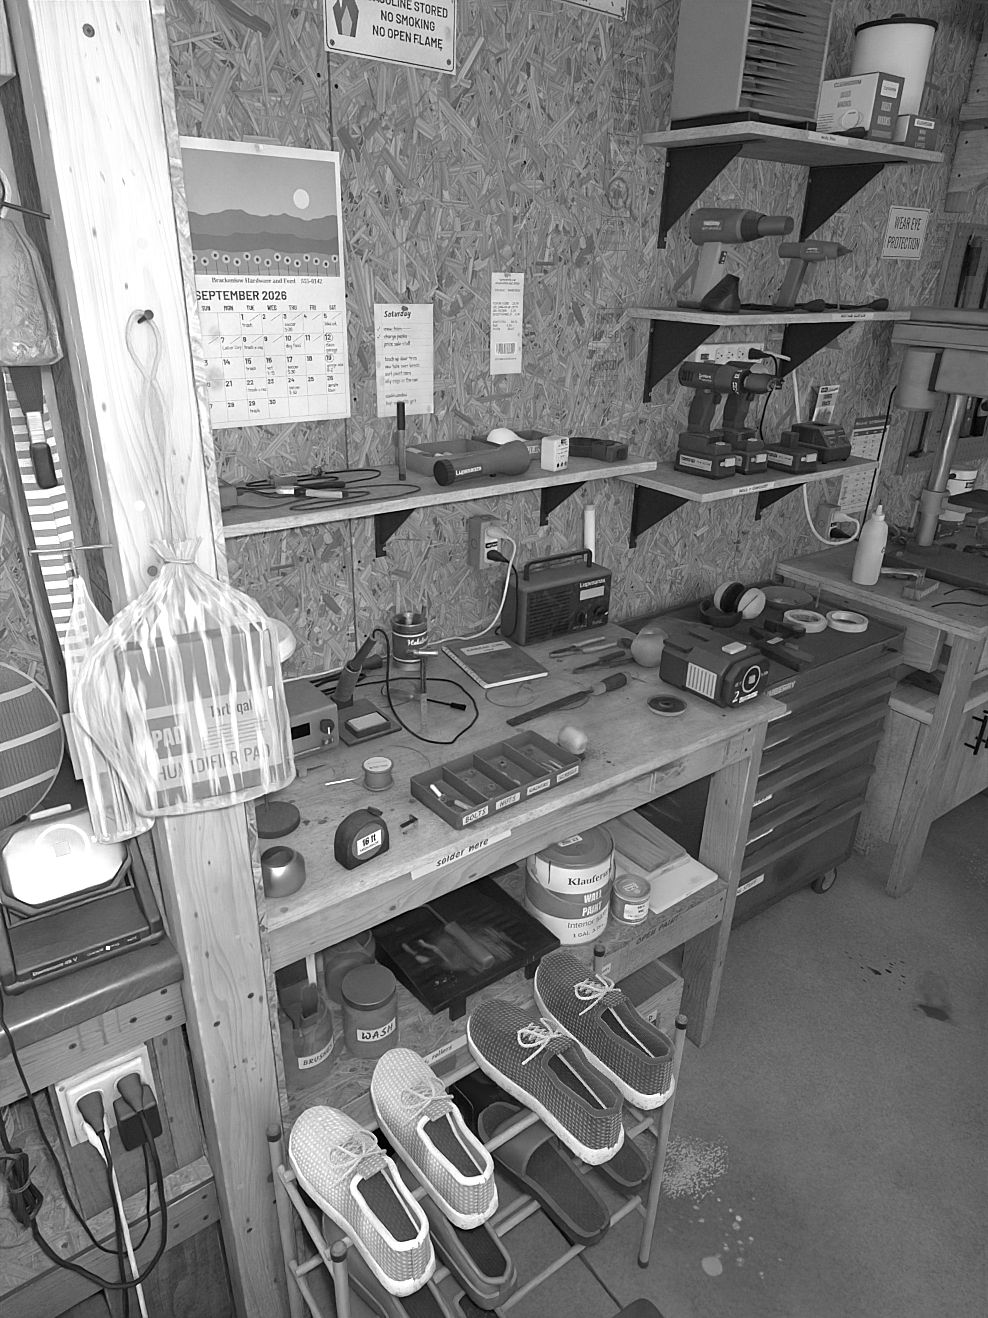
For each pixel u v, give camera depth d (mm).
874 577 2436
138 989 1037
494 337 1744
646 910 1745
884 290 2457
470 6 1483
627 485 2124
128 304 736
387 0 1400
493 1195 1126
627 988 2183
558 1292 1586
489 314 1722
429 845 1270
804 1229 1701
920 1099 1973
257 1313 1337
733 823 1818
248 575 1616
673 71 1774
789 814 2171
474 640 1923
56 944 1022
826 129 1903
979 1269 1640
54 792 1369
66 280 727
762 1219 1716
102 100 675
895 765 2611
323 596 1727
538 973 1446
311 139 1408
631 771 1476
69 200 685
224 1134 1156
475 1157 1168
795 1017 2179
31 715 1226
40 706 1239
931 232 2491
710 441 2007
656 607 2359
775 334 2249
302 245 1458
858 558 2434
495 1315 1399
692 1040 2099
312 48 1361
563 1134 1216
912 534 2819
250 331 1458
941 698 2328
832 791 2269
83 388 769
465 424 1781
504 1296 1224
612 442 1787
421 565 1842
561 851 1659
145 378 755
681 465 2057
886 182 2295
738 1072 2027
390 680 1753
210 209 1355
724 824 1840
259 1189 1237
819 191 2110
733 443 2067
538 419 1889
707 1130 1889
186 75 1274
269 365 1497
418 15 1437
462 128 1552
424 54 1465
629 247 1868
